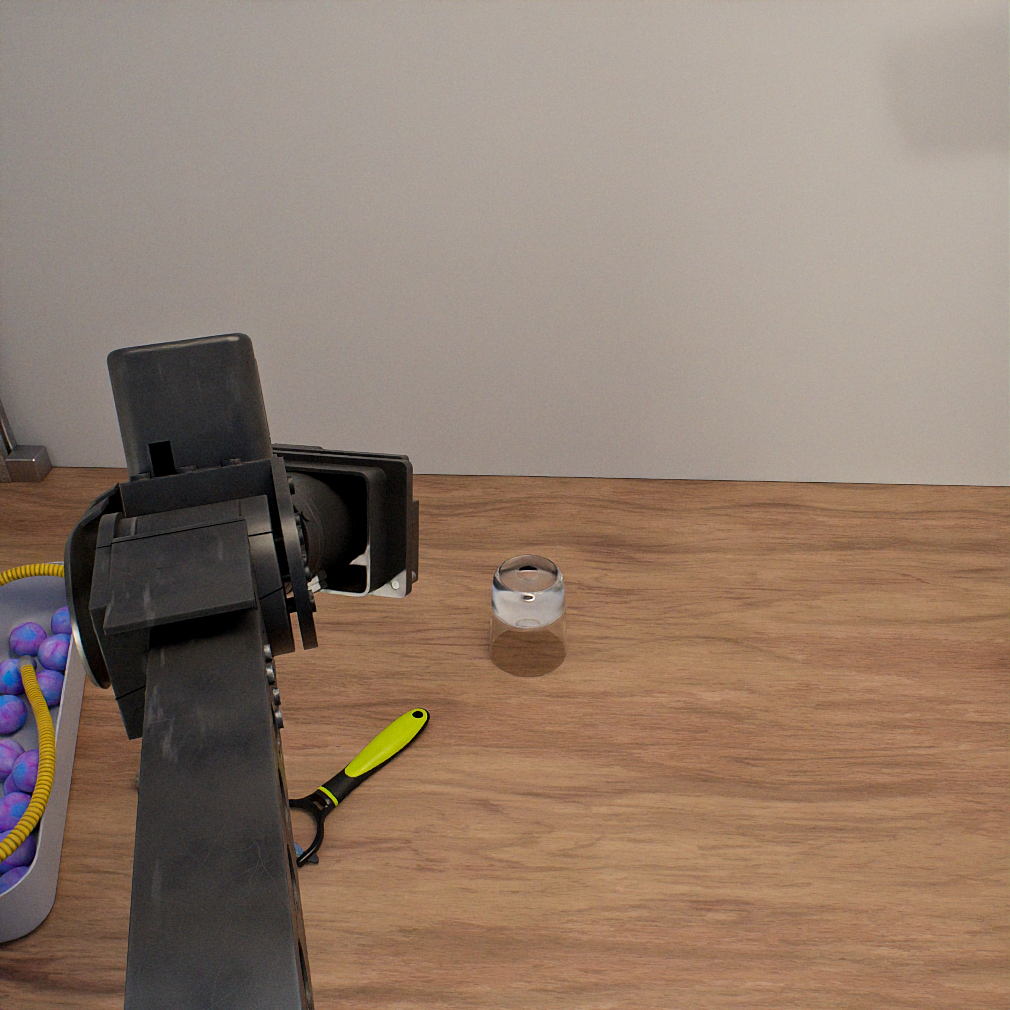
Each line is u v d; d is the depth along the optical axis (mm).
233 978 179
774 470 1223
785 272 1067
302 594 316
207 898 196
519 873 781
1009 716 909
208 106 993
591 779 856
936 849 793
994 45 919
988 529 1146
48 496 1223
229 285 1112
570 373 1156
